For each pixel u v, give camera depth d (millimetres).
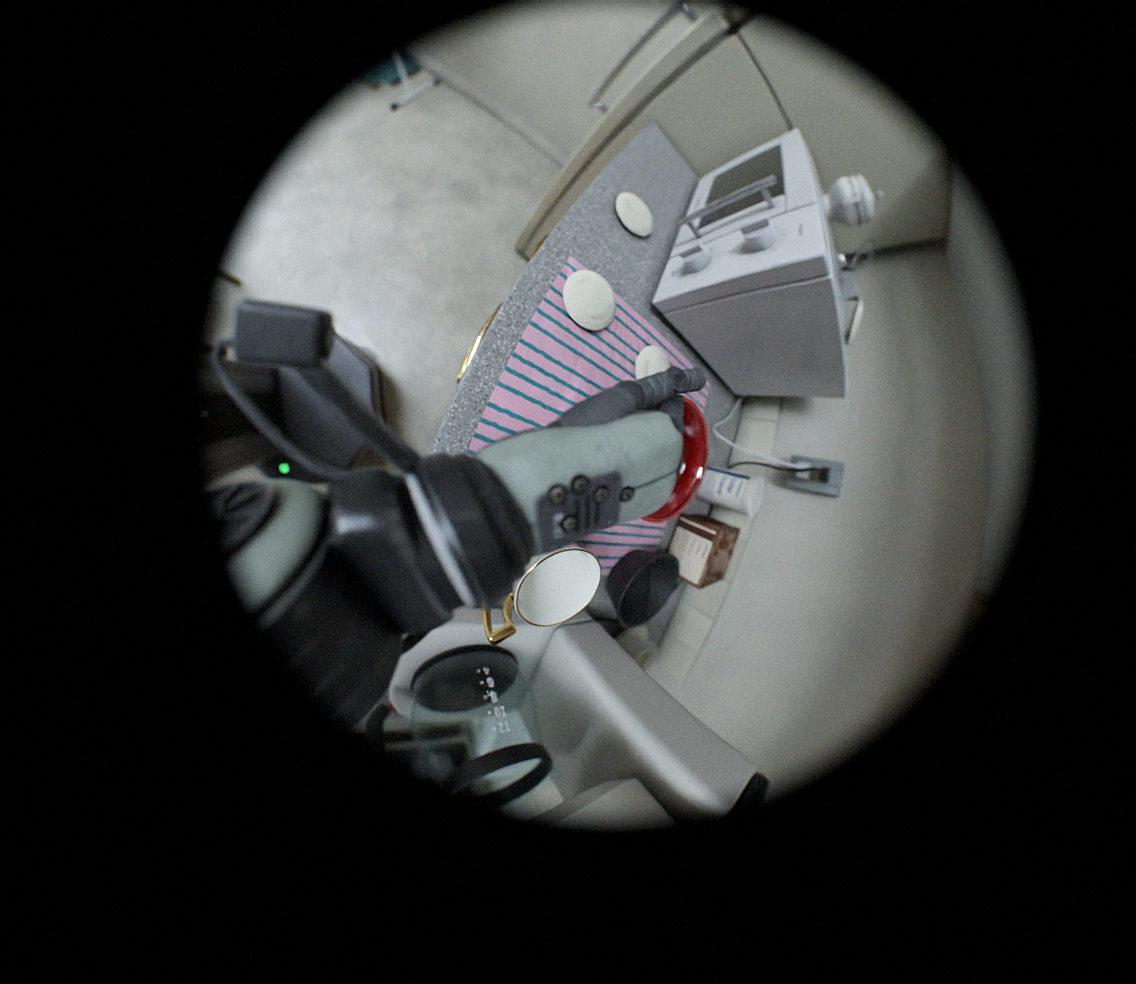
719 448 573
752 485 420
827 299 225
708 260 305
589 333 327
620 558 383
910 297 377
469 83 643
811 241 195
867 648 233
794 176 242
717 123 352
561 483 91
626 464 107
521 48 499
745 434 612
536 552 93
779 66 198
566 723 175
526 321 273
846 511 375
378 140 548
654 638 487
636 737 132
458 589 57
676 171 433
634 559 363
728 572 490
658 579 409
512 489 84
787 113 273
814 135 287
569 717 178
